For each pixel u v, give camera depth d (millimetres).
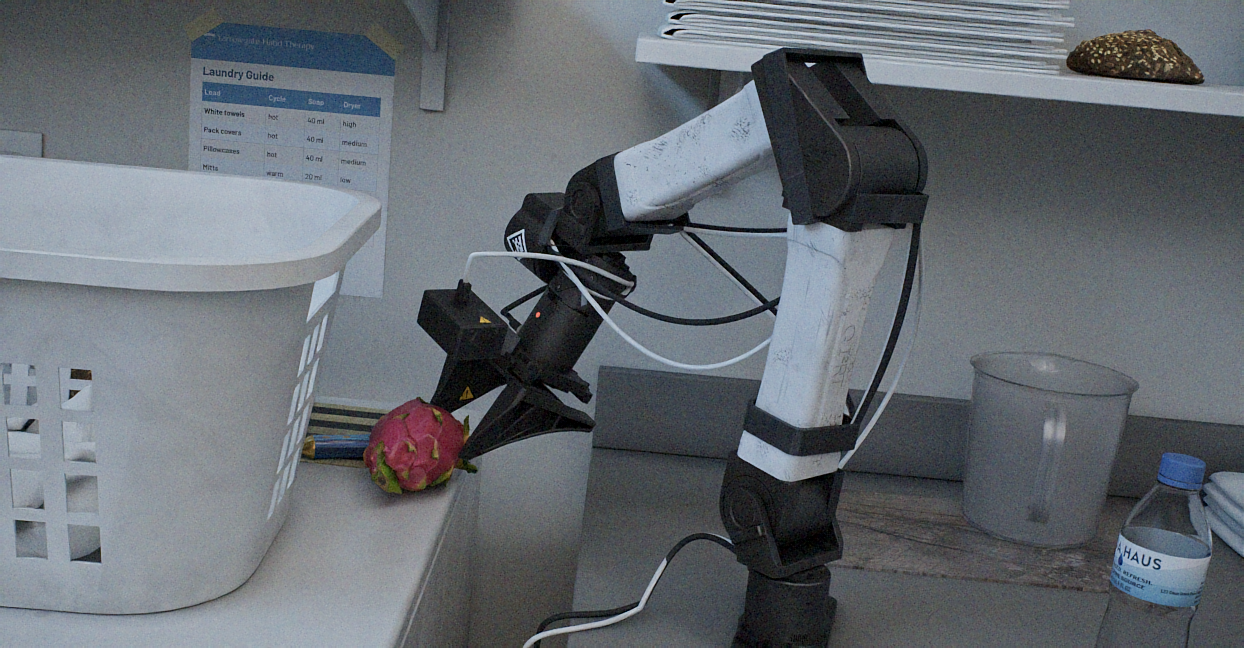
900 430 1549
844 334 1027
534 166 1517
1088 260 1520
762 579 1073
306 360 1009
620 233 1190
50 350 856
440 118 1509
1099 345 1541
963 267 1527
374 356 1570
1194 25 1462
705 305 1545
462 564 1357
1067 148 1495
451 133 1512
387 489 1147
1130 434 1542
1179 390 1549
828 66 1047
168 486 898
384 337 1565
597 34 1484
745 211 1520
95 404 869
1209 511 1502
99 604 924
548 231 1201
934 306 1537
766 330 1549
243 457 926
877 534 1369
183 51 1501
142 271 819
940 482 1553
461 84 1500
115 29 1499
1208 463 1546
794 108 992
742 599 1196
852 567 1284
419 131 1512
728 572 1251
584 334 1221
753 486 1069
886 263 1528
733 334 1551
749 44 1215
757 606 1079
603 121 1504
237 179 1168
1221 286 1522
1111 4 1460
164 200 1168
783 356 1048
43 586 919
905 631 1162
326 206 1153
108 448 881
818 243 1003
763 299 1244
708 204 1520
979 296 1533
